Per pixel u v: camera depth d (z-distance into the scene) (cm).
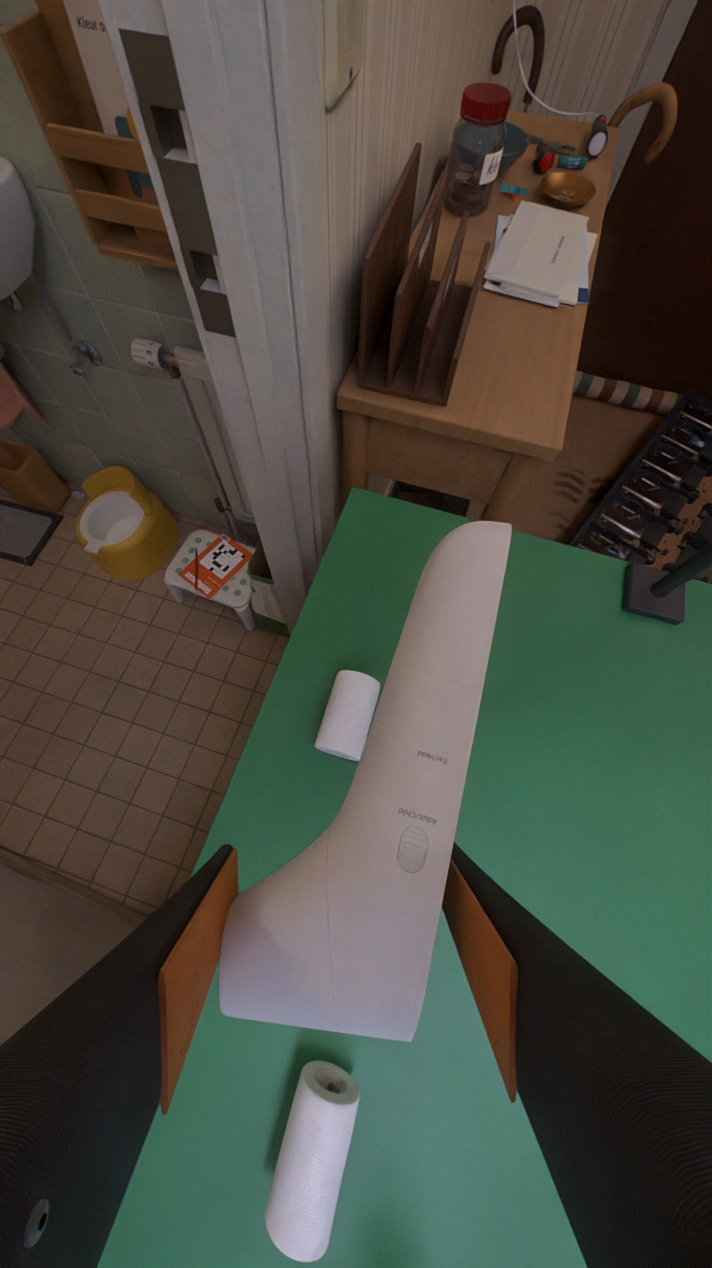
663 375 159.1
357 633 42.8
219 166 28.1
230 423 51.0
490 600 10.5
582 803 37.2
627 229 127.5
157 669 124.4
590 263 62.9
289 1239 24.1
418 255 44.6
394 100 44.7
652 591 43.6
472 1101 29.7
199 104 25.7
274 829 36.0
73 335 90.7
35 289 83.4
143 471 129.3
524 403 51.9
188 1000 7.0
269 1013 8.2
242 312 36.6
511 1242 27.2
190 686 122.6
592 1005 5.3
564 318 58.0
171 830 108.5
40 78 50.7
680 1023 31.6
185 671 124.3
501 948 6.6
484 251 53.2
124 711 119.7
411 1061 30.5
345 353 54.5
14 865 99.3
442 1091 29.9
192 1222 27.3
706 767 38.5
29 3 49.2
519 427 50.4
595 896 34.5
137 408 105.0
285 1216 24.6
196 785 112.8
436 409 51.2
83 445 126.6
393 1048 30.8
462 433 51.5
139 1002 5.7
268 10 22.7
